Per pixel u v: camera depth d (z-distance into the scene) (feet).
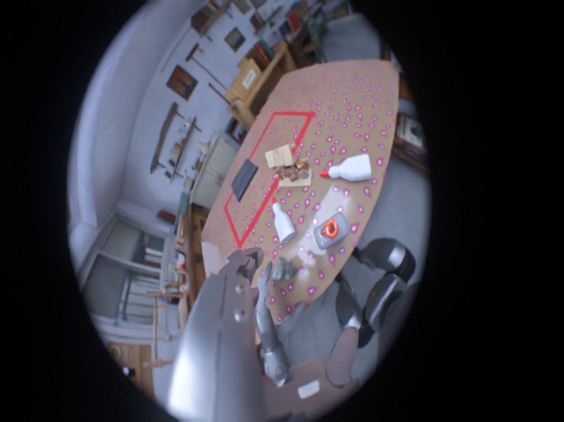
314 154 1.042
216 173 4.969
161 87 2.931
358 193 0.611
